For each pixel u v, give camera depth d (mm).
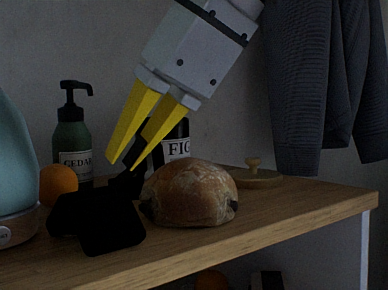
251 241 540
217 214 548
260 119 1059
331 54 928
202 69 494
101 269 444
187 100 512
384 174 1404
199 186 542
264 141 1072
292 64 927
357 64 948
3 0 701
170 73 479
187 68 485
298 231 592
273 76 953
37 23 734
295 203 642
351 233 713
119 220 491
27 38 727
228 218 561
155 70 487
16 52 718
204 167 563
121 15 823
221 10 473
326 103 944
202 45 481
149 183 573
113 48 819
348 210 656
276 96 955
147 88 488
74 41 774
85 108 795
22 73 726
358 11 933
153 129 525
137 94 499
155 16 866
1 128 483
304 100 922
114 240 477
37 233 542
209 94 513
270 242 561
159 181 565
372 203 693
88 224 472
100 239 470
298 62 921
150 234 533
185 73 487
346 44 942
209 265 503
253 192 700
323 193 689
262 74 1051
